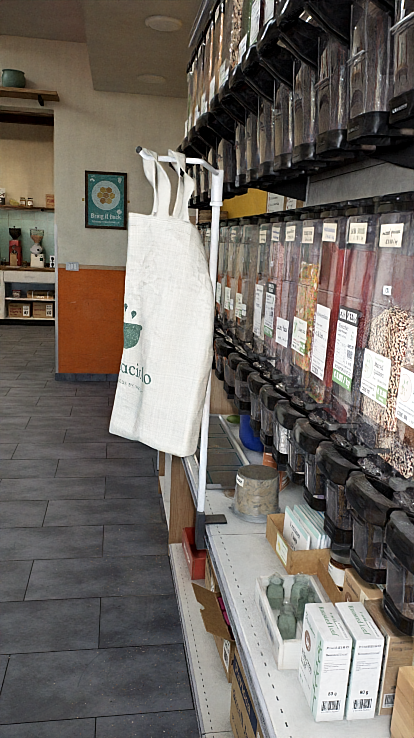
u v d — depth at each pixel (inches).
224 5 58.24
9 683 72.75
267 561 51.91
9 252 349.47
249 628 42.76
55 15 175.13
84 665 76.47
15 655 77.63
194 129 57.71
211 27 64.46
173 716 69.00
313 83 30.43
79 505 121.61
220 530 57.06
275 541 53.34
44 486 129.85
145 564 100.89
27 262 361.51
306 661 36.39
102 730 66.53
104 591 92.64
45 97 196.81
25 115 298.93
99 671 75.55
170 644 81.27
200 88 72.89
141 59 165.07
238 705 58.92
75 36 192.98
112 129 206.84
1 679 73.34
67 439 160.23
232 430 87.49
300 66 32.66
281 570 50.59
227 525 58.14
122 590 93.14
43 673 74.71
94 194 210.46
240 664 58.50
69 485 131.02
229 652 67.90
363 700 34.66
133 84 192.68
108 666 76.51
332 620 35.34
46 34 192.38
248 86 40.11
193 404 43.95
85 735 65.74
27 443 155.67
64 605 88.63
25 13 174.66
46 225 358.84
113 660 77.64
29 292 348.08
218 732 61.53
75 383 220.63
